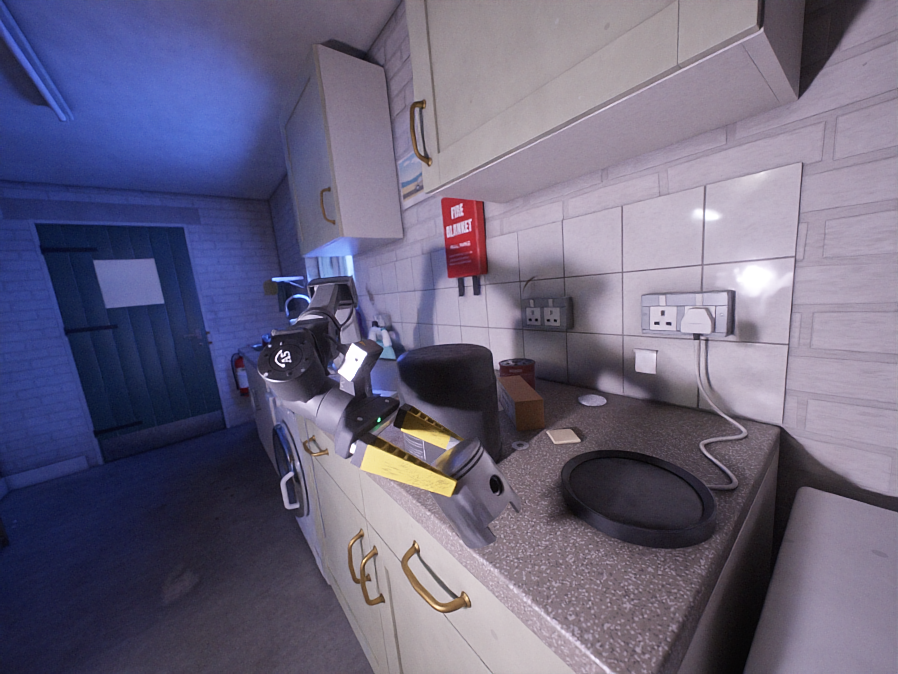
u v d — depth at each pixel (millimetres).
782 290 561
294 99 1433
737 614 445
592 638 280
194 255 3052
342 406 365
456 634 496
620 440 598
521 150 602
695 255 648
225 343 3250
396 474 320
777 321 573
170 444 3047
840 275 512
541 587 330
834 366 533
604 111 485
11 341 2429
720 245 615
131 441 2872
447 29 676
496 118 610
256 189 3049
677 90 446
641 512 396
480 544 325
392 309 1679
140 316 2852
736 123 574
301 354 343
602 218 777
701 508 395
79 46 1274
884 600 342
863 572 373
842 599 347
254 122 1926
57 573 1605
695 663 317
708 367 663
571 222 839
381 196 1396
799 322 555
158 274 2906
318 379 361
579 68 479
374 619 845
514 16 554
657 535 358
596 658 266
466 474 325
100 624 1314
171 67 1430
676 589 315
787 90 476
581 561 355
